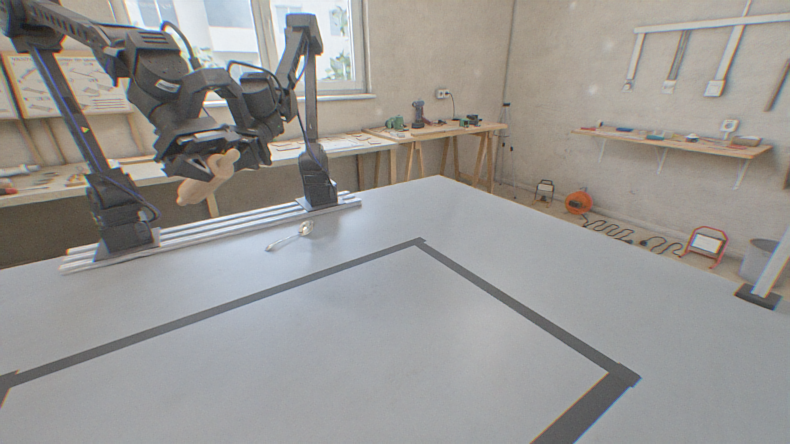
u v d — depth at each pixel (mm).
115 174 787
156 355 566
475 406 475
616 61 2688
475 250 885
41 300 706
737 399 481
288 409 473
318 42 989
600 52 2768
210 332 614
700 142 2206
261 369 537
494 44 3343
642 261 827
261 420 458
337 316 652
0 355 569
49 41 714
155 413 469
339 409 472
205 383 514
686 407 470
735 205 2306
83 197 2006
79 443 432
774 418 455
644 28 2465
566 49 2990
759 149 2003
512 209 1143
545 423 451
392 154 2427
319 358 557
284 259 851
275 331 615
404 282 754
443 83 3169
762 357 550
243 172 2460
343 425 451
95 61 1797
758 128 2124
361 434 439
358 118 2814
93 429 449
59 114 1714
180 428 449
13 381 520
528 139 3547
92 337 605
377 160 2974
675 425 447
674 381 510
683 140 2272
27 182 1588
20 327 631
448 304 682
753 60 2069
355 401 483
